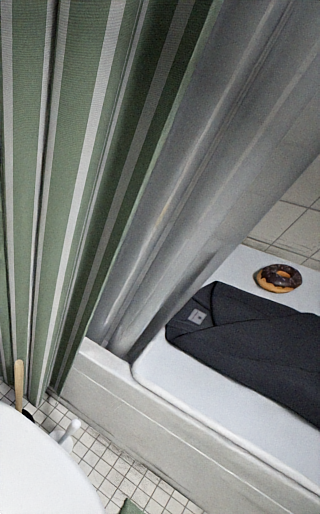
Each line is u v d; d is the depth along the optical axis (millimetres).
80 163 221
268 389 501
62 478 458
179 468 696
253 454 485
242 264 731
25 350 595
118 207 313
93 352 628
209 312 644
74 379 753
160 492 817
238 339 569
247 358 530
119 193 303
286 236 714
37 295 395
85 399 796
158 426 623
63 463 472
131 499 811
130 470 854
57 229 280
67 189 242
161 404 555
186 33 193
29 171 262
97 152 219
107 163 285
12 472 465
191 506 793
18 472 465
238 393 535
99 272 399
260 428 497
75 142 210
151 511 792
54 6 175
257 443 483
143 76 225
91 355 623
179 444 615
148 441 709
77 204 252
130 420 696
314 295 660
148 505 800
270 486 498
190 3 184
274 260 733
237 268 724
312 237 682
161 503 801
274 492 510
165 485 826
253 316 613
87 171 227
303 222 675
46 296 377
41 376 627
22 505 437
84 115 195
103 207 327
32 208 295
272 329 578
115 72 177
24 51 194
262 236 748
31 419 900
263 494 535
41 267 342
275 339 564
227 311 623
